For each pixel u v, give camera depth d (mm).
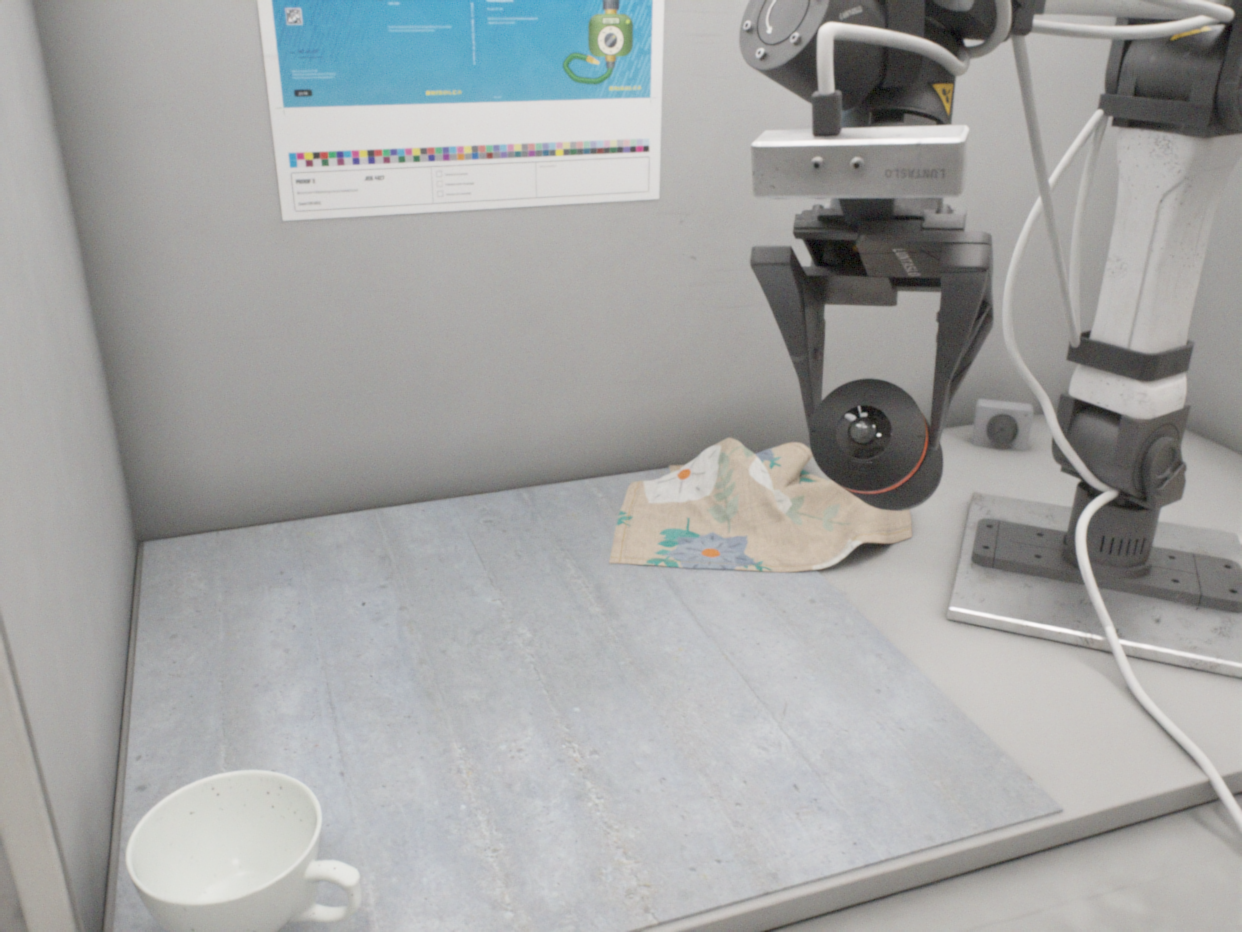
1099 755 685
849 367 1103
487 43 863
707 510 958
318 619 814
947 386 553
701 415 1066
